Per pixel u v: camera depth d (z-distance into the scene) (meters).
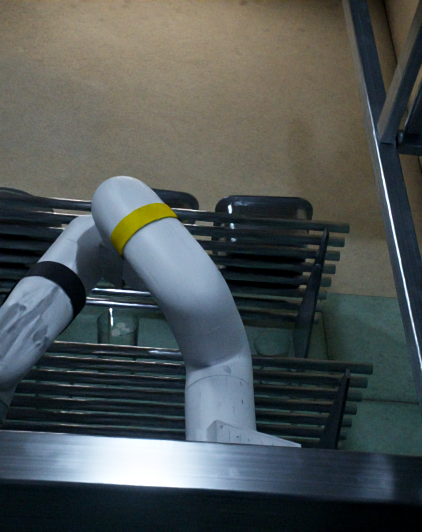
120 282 1.561
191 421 1.319
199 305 1.313
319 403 1.856
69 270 1.497
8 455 1.079
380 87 1.409
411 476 1.129
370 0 2.983
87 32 2.721
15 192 1.984
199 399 1.327
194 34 2.778
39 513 1.127
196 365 1.382
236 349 1.376
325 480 1.111
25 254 2.026
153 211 1.406
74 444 1.097
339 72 2.760
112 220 1.423
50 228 1.982
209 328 1.331
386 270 2.335
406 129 1.348
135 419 1.867
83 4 2.792
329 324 2.212
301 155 2.537
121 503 1.120
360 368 1.787
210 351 1.358
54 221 1.959
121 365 1.765
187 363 1.393
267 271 2.089
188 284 1.319
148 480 1.082
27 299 1.453
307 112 2.641
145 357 1.748
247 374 1.366
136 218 1.402
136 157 2.454
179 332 1.345
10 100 2.517
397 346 2.201
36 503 1.114
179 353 1.752
